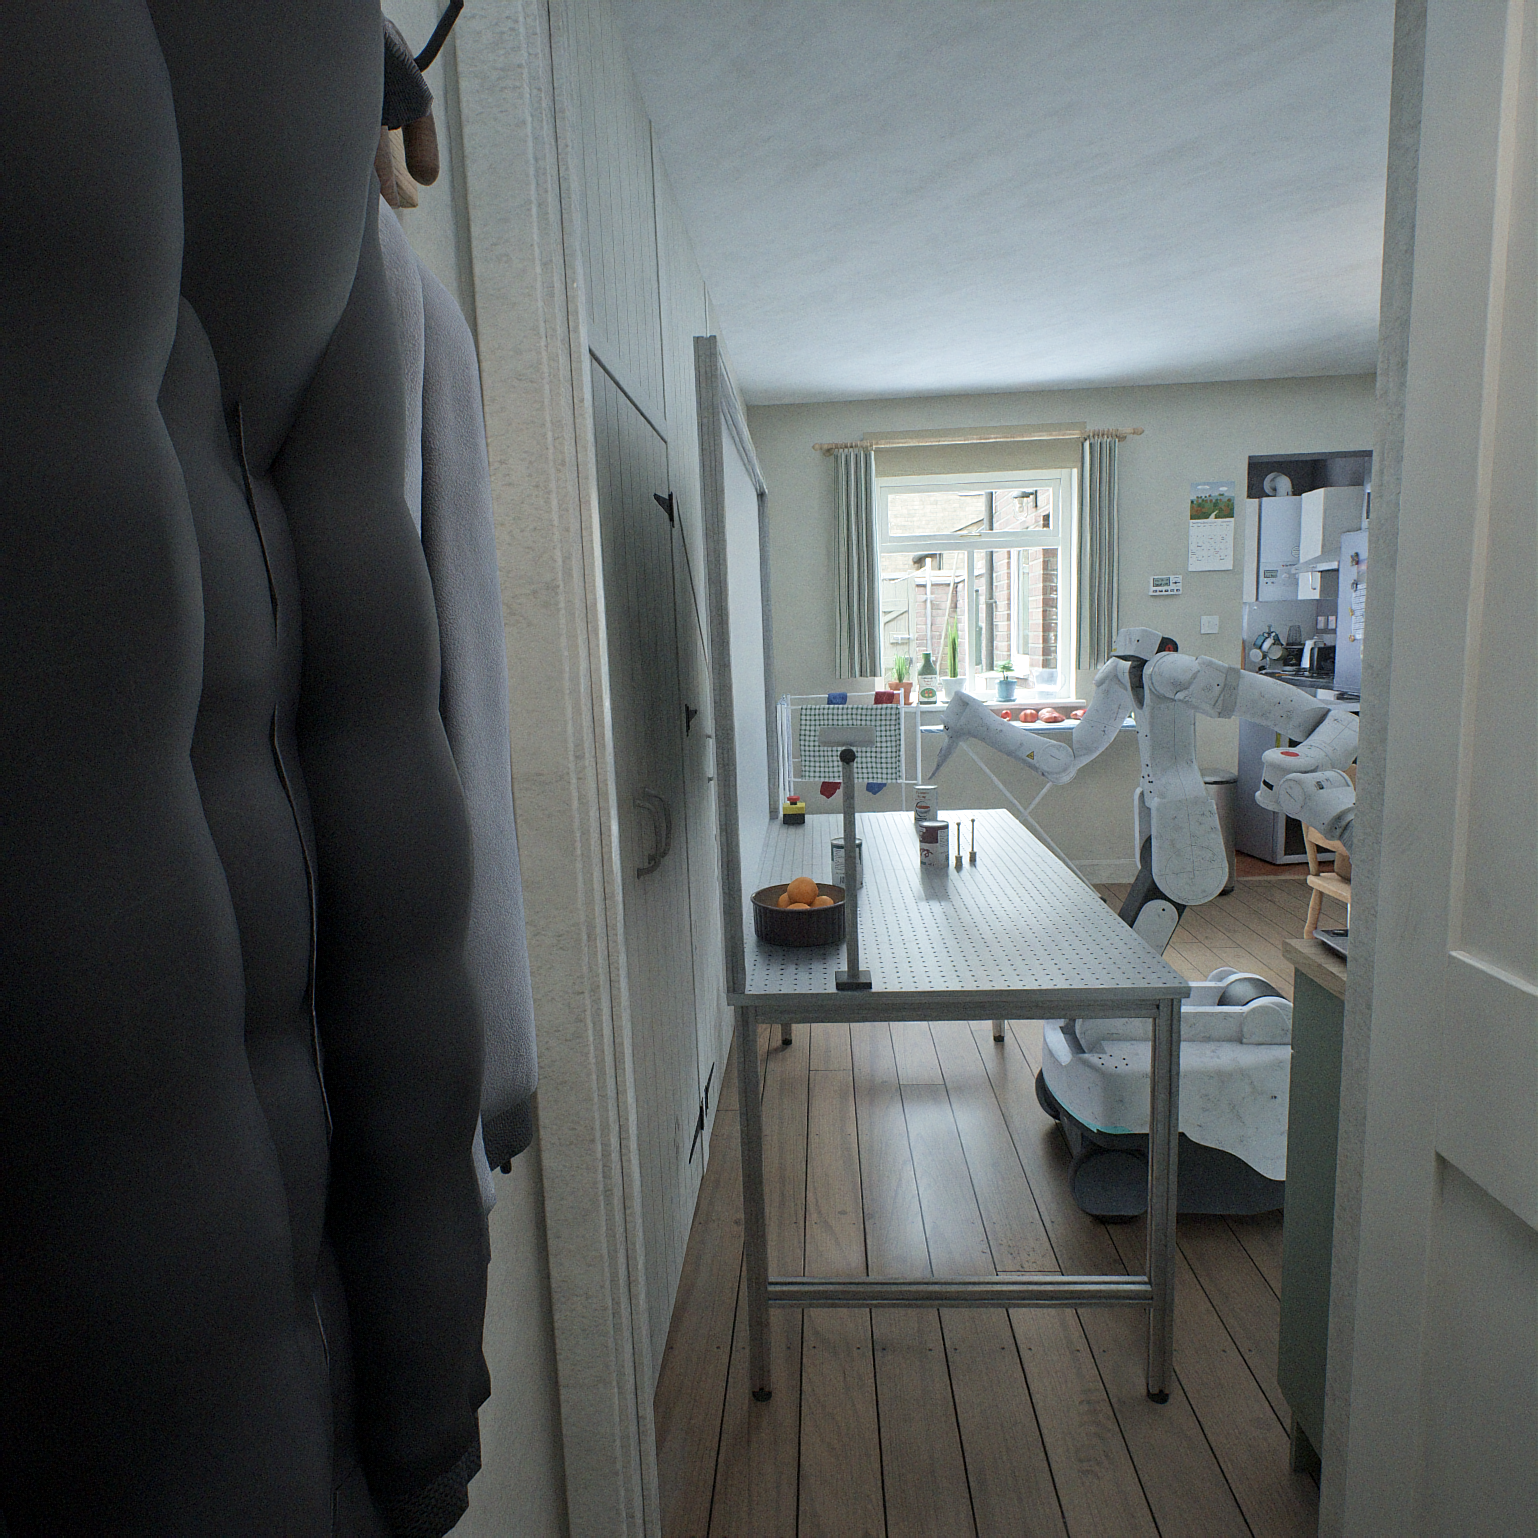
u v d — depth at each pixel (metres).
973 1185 2.396
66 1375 0.228
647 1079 1.775
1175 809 2.211
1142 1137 2.155
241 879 0.263
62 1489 0.240
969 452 4.776
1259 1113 2.158
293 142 0.257
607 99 1.675
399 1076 0.343
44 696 0.195
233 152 0.241
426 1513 0.369
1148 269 3.157
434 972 0.351
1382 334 1.003
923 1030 3.324
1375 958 0.978
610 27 1.719
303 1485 0.279
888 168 2.392
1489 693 0.821
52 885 0.201
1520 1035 0.784
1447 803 0.862
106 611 0.202
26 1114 0.209
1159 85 2.065
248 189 0.248
